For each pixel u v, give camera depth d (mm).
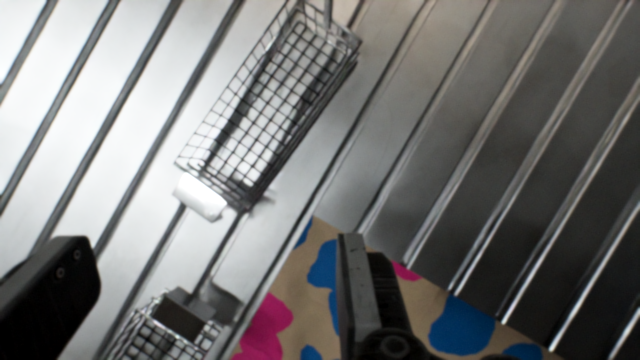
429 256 379
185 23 379
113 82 382
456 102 375
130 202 396
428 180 377
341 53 389
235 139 379
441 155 377
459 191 377
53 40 382
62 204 393
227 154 381
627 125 372
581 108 373
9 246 388
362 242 107
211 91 380
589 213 375
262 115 380
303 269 381
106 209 385
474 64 374
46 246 105
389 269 103
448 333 379
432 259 379
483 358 72
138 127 382
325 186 392
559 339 378
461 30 374
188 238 384
